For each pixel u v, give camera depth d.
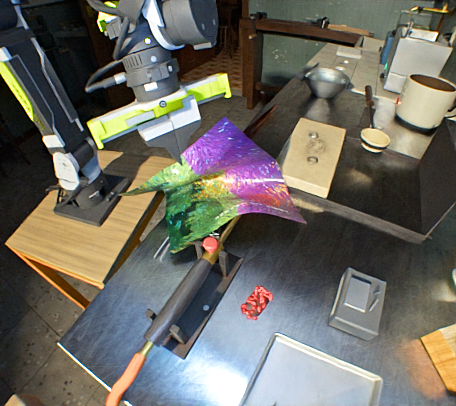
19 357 0.988
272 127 0.620
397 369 0.257
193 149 0.333
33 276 1.282
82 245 0.479
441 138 0.418
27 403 0.244
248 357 0.282
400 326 0.291
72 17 2.249
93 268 0.443
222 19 4.131
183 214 0.425
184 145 0.337
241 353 0.286
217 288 0.337
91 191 0.504
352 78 0.877
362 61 1.047
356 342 0.284
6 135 1.761
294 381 0.257
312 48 1.995
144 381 0.263
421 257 0.359
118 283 0.351
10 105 2.073
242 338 0.298
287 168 0.465
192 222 0.402
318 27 1.651
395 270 0.348
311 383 0.254
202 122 2.324
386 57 0.991
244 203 0.382
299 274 0.355
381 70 0.968
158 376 0.268
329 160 0.480
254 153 0.382
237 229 0.412
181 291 0.279
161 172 0.364
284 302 0.328
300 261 0.369
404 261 0.357
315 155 0.491
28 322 1.102
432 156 0.442
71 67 2.477
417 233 0.377
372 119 0.542
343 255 0.371
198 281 0.291
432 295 0.315
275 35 2.064
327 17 1.759
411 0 1.426
